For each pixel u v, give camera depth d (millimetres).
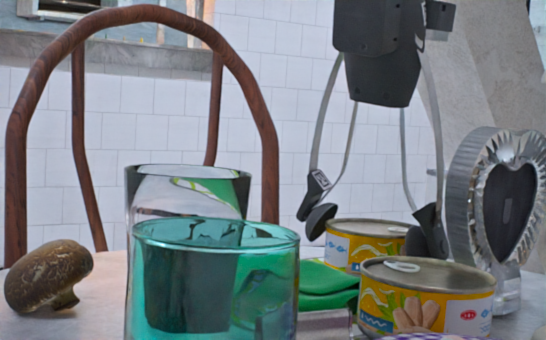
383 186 4365
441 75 1808
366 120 4239
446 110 1864
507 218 589
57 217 3328
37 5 6511
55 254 504
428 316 476
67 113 3300
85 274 515
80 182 1073
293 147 3985
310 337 449
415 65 605
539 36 6149
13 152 1004
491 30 1727
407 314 479
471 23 1689
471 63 1716
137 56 3425
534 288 688
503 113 1782
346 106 4149
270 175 1163
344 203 4219
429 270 536
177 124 3598
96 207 1079
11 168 1004
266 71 3839
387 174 4372
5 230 1004
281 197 3978
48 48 1038
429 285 494
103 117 3392
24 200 1010
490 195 568
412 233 643
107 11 1069
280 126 3924
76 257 509
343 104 4136
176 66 3537
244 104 3790
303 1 3916
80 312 525
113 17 1070
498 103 1768
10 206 1002
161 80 3527
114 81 3402
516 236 605
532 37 1808
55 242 515
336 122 4124
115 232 3486
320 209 685
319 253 778
